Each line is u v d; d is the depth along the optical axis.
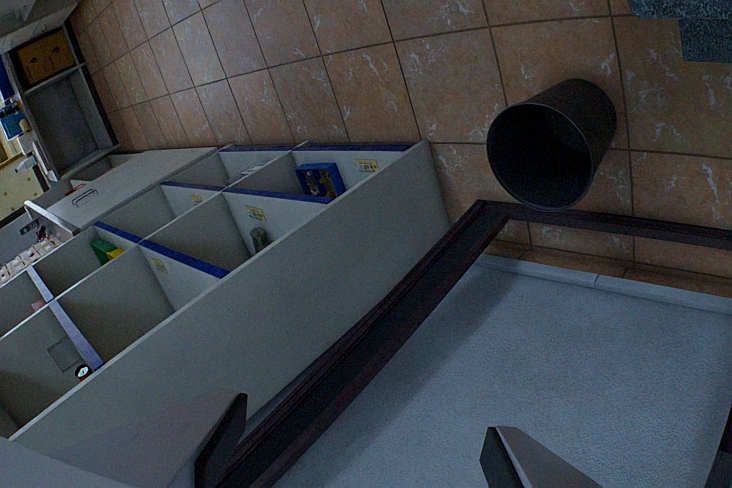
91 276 1.449
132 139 3.413
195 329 1.087
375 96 1.615
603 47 1.022
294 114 1.960
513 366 1.143
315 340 1.347
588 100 1.009
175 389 1.066
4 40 2.481
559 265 1.405
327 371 1.150
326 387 1.117
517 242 1.538
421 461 0.990
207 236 1.731
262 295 1.206
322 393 1.104
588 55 1.060
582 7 1.001
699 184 1.018
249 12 1.798
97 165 3.706
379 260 1.482
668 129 1.011
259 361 1.224
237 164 2.287
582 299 1.261
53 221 2.273
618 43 0.989
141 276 1.573
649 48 0.942
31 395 1.325
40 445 0.841
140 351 0.997
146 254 1.531
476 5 1.188
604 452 0.851
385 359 1.131
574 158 1.195
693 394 0.869
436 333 1.340
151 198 2.151
